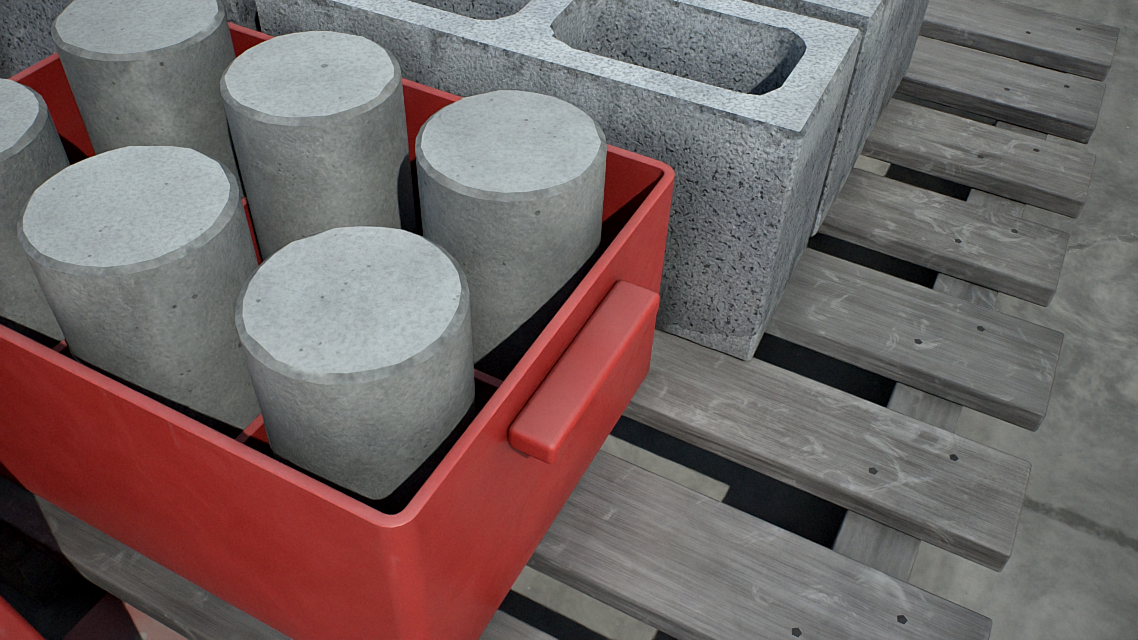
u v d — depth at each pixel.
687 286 0.663
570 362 0.477
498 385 0.531
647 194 0.577
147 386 0.482
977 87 0.957
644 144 0.605
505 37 0.620
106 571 0.556
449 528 0.428
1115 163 1.124
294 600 0.485
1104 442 0.830
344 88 0.540
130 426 0.445
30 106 0.519
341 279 0.430
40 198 0.464
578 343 0.486
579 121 0.523
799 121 0.561
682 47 0.680
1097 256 1.005
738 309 0.656
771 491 0.785
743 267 0.631
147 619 0.601
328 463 0.428
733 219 0.610
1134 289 0.970
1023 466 0.628
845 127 0.713
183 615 0.539
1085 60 1.002
